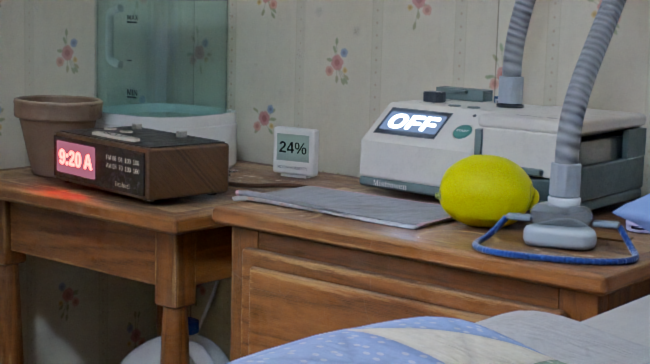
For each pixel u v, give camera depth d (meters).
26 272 1.776
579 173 1.152
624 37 1.456
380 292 1.205
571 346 0.716
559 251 1.143
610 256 1.127
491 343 0.656
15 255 1.638
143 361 1.567
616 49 1.464
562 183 1.149
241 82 1.844
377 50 1.682
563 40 1.506
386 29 1.669
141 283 1.953
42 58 1.754
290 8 1.771
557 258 1.091
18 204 1.609
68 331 1.849
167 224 1.375
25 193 1.529
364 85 1.702
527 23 1.414
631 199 1.384
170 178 1.430
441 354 0.622
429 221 1.250
